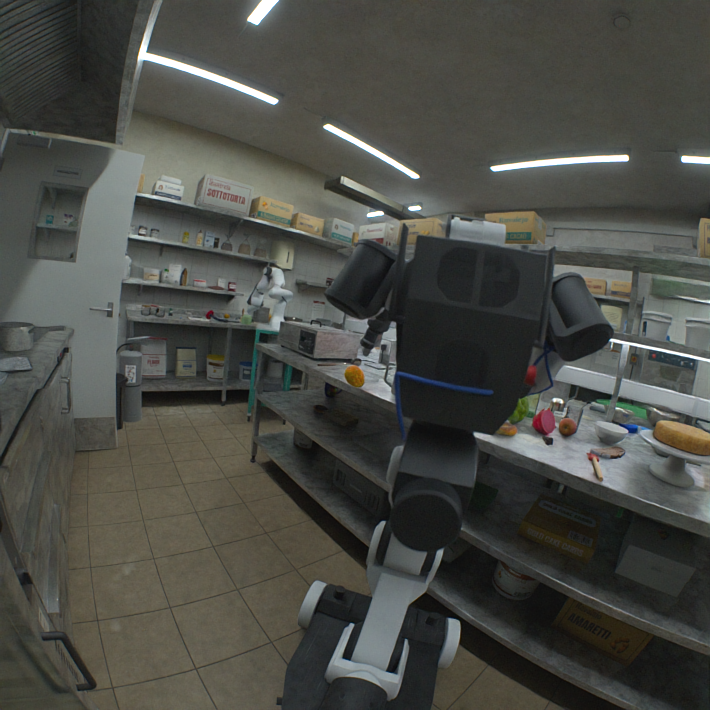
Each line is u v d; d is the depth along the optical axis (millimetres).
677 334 2597
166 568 1125
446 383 479
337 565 1385
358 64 1954
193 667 704
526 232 1382
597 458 792
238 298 3945
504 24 1247
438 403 492
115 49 912
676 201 2322
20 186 1249
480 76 1812
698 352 781
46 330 989
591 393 3412
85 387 1780
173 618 885
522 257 414
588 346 500
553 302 559
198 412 3020
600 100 1569
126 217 1765
